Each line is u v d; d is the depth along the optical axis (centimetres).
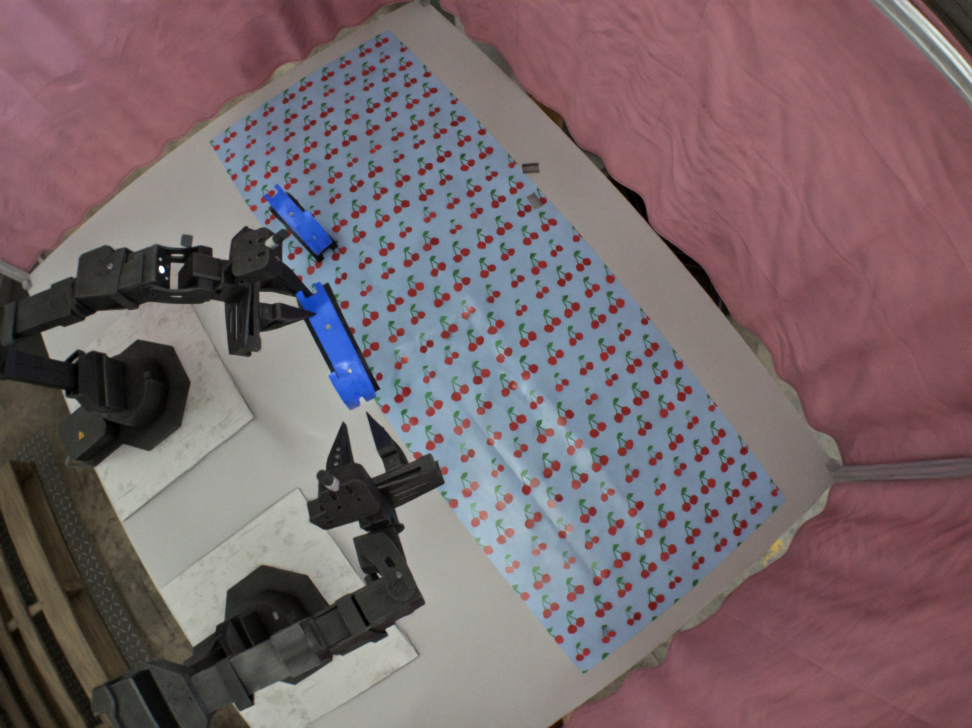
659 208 92.2
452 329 94.0
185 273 52.1
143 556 84.8
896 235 51.9
